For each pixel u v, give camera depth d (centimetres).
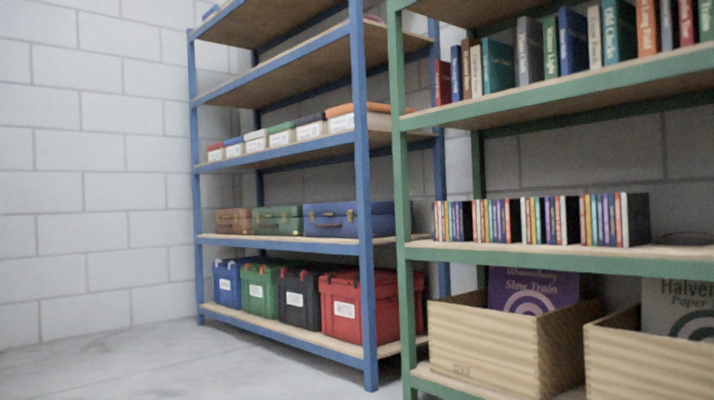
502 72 145.8
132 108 286.2
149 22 294.3
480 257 130.8
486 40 141.6
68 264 262.2
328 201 257.0
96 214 272.0
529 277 155.8
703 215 130.0
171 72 301.8
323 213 196.9
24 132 251.7
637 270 101.1
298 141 196.7
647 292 129.5
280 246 208.9
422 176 206.1
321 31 258.0
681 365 98.5
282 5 243.8
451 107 137.3
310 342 193.8
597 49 118.5
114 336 261.1
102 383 187.4
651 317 128.0
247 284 247.7
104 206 274.6
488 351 133.7
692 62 92.9
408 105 211.2
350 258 243.9
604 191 149.4
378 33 182.4
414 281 191.9
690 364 97.3
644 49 109.9
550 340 127.0
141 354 224.8
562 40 124.7
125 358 219.4
